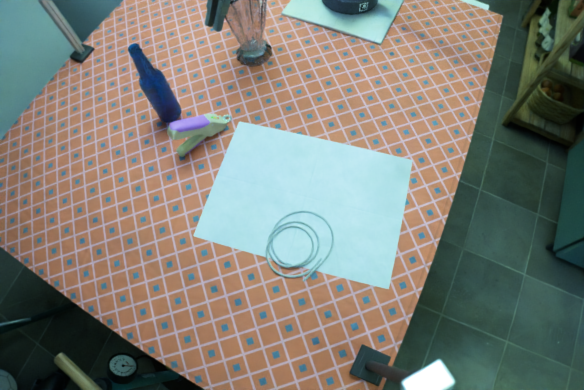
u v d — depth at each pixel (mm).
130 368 865
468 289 1423
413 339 1357
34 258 746
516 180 1607
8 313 1429
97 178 822
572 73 1298
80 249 752
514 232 1509
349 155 820
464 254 1482
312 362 653
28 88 1305
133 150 848
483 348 1327
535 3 1844
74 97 929
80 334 1392
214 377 645
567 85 1700
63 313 1428
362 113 865
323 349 662
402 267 718
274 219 767
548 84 1665
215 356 661
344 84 901
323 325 679
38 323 1411
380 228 751
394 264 721
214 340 673
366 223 757
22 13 1160
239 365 654
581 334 1320
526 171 1624
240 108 883
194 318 690
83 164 839
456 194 1590
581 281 1406
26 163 850
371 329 673
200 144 846
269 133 850
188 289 714
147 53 978
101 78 950
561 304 1374
